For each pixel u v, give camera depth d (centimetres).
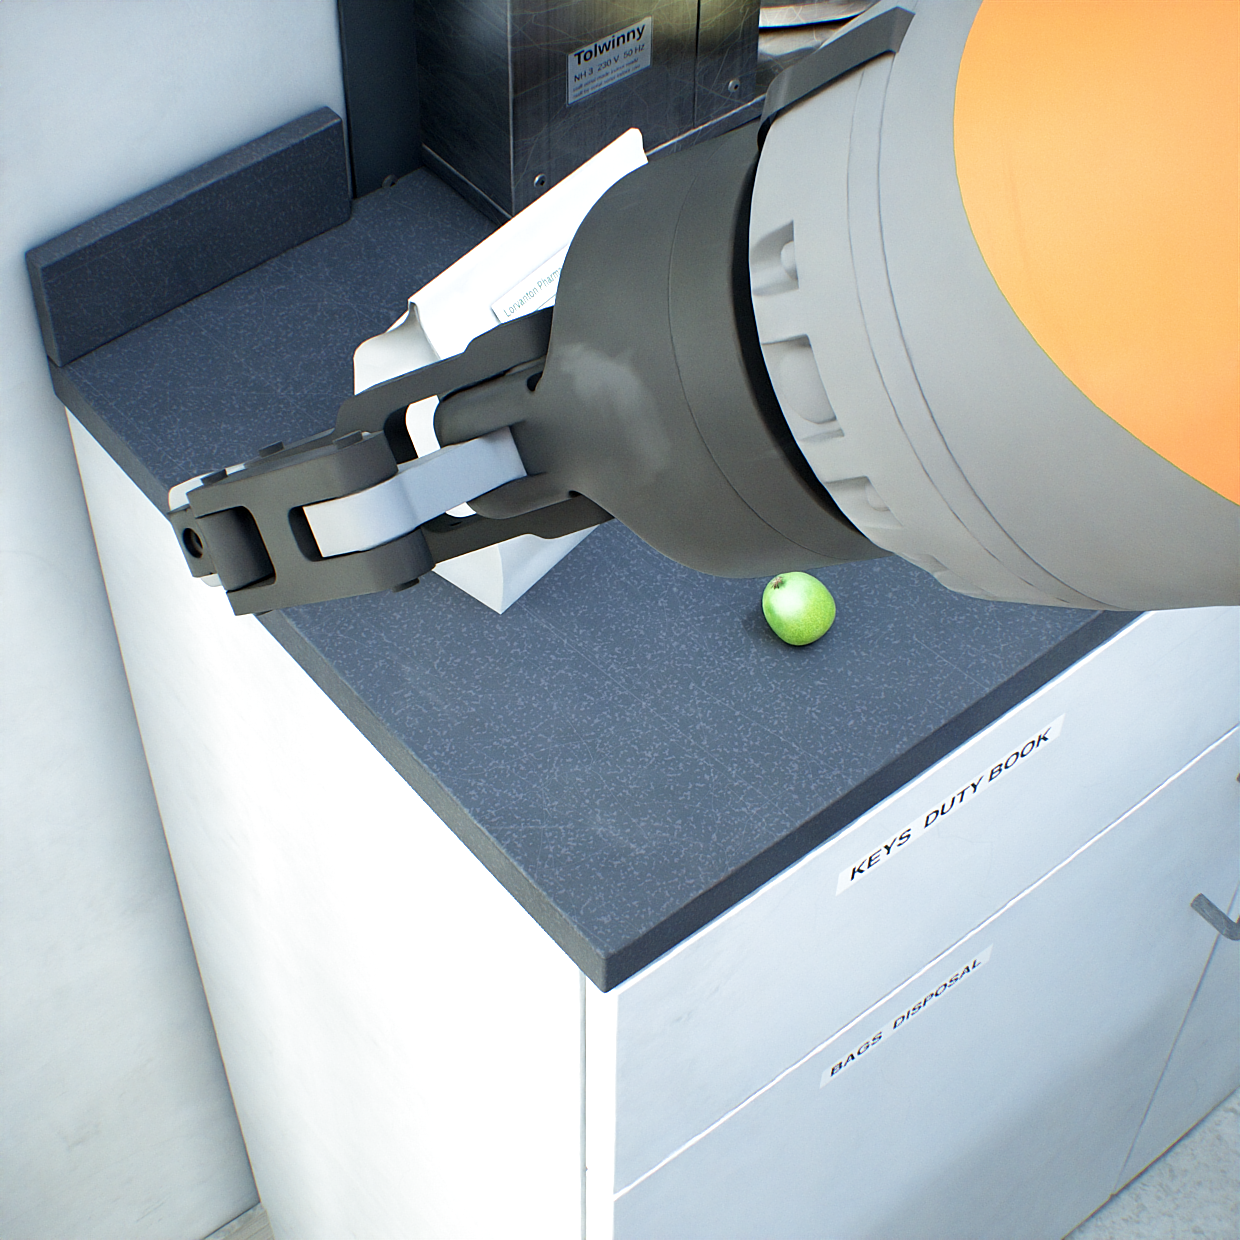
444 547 43.0
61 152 96.0
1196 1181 177.2
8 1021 132.4
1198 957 138.5
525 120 102.3
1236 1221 174.8
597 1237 103.1
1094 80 27.4
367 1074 120.9
